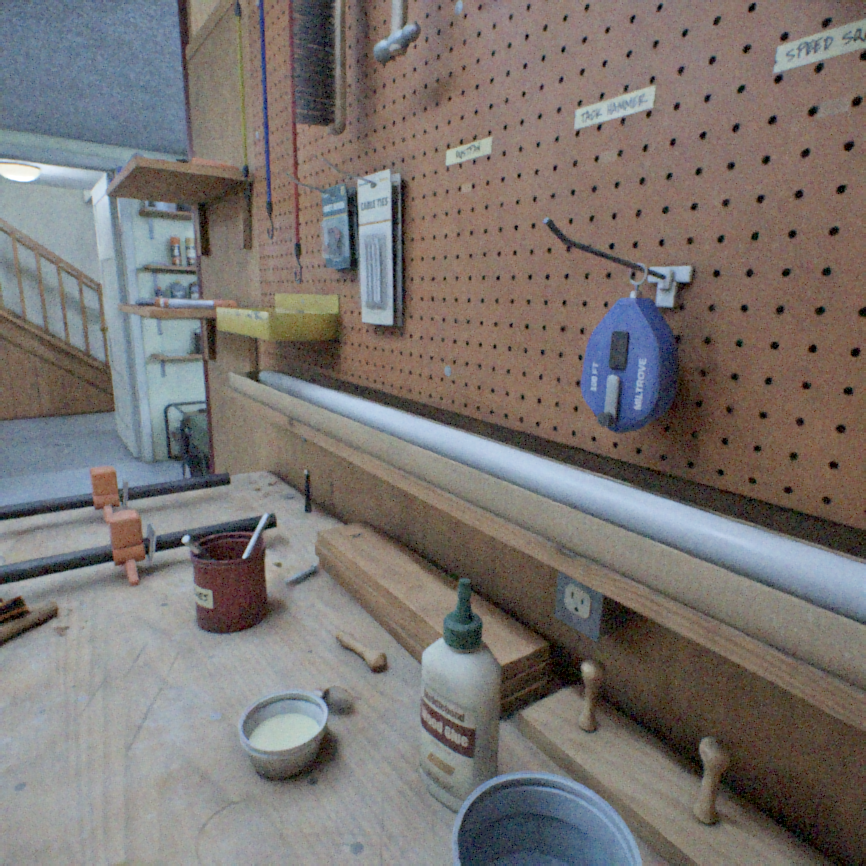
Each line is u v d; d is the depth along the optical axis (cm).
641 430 51.2
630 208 49.5
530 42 56.4
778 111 39.3
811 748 44.8
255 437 150.5
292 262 110.9
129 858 43.6
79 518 107.7
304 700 56.6
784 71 38.7
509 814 42.5
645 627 56.3
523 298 61.3
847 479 38.5
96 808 47.7
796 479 41.1
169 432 428.6
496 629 65.0
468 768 46.4
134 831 45.8
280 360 122.3
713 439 45.8
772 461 42.3
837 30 36.1
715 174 43.3
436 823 47.2
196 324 424.0
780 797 47.2
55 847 44.3
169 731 56.3
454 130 67.3
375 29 78.7
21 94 279.0
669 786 48.7
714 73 42.5
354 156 86.9
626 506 47.0
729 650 35.2
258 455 150.2
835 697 30.6
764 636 33.9
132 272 392.3
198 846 44.7
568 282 56.0
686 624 37.5
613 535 42.1
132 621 74.8
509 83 59.3
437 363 75.5
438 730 47.5
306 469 123.9
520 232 60.5
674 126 45.5
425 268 75.3
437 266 73.1
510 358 64.0
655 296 48.5
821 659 31.5
